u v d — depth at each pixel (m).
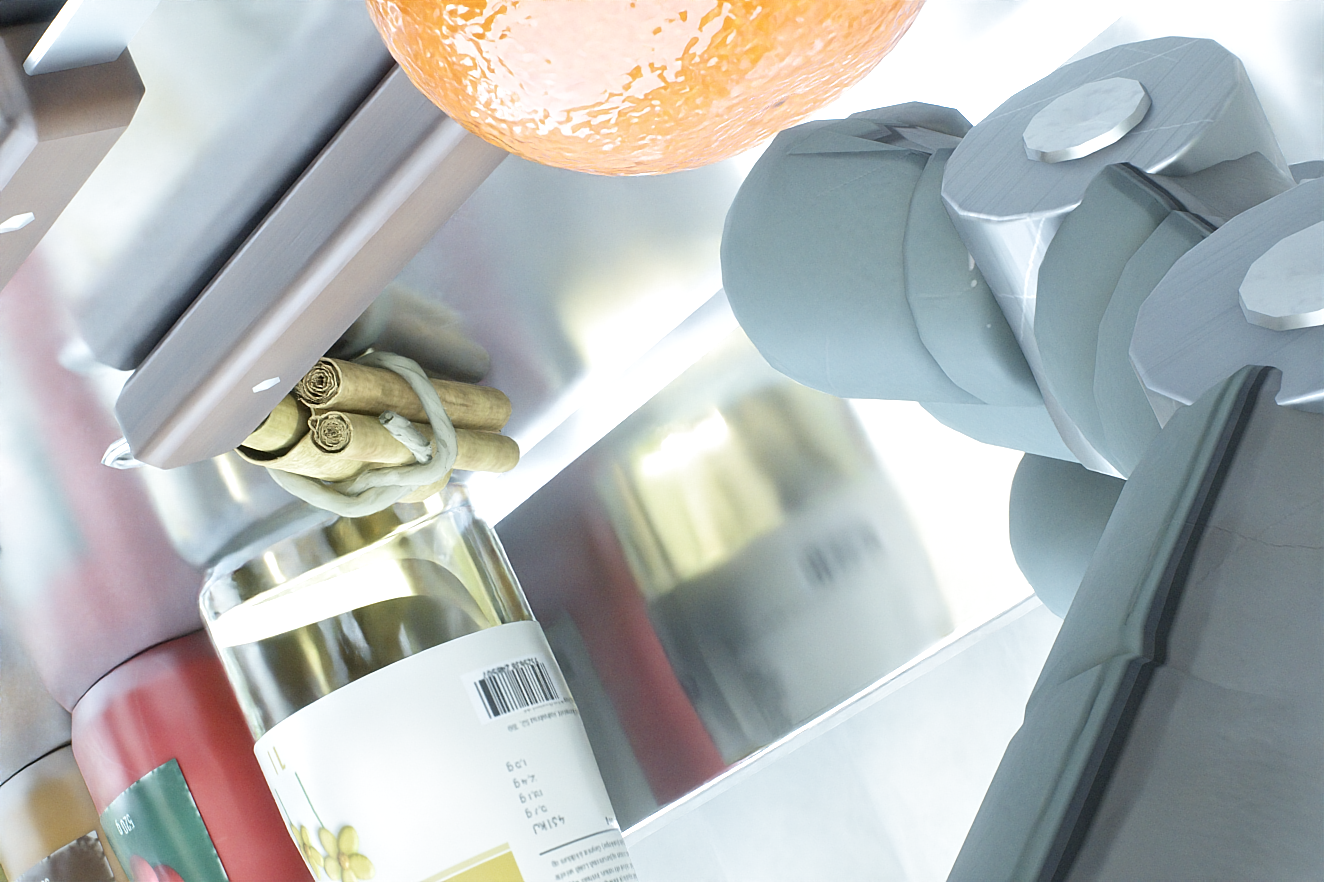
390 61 0.479
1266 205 0.121
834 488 0.717
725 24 0.307
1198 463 0.107
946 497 0.688
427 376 0.678
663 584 0.778
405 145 0.476
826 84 0.329
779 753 0.773
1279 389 0.110
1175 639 0.101
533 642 0.750
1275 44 0.584
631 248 0.650
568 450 0.792
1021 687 0.781
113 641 0.796
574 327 0.694
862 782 0.839
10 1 0.395
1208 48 0.137
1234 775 0.096
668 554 0.773
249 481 0.697
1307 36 0.578
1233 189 0.129
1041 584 0.194
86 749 0.844
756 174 0.152
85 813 0.894
